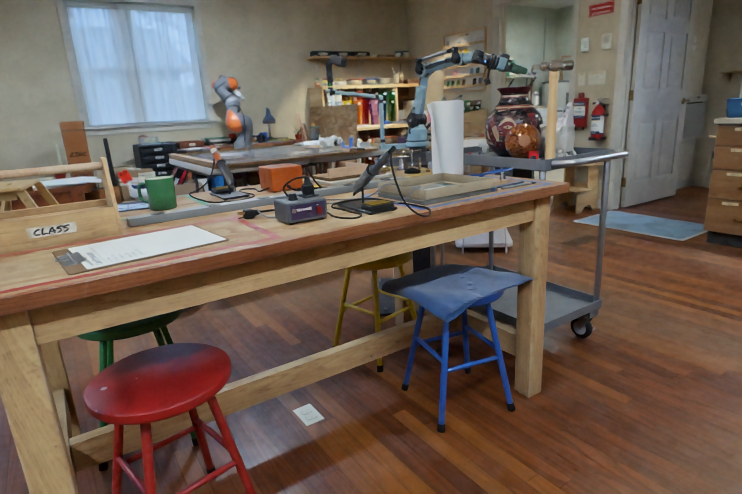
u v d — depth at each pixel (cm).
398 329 189.3
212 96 532.1
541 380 180.3
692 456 145.6
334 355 174.5
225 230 119.6
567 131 190.6
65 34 449.2
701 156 543.4
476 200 139.1
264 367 210.5
